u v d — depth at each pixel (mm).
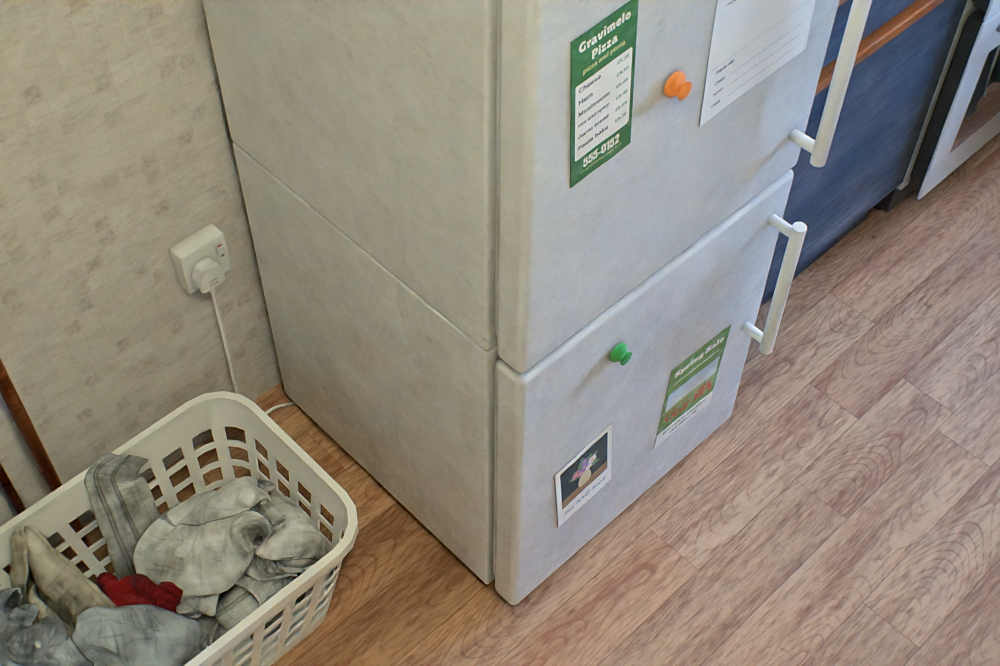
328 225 1801
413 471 2105
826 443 2381
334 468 2339
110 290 1978
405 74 1408
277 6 1547
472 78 1311
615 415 1927
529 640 2124
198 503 2105
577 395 1776
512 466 1788
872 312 2586
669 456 2234
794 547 2240
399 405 1985
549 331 1591
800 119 1769
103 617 1912
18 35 1594
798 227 1872
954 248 2701
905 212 2768
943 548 2240
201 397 2106
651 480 2240
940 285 2634
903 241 2713
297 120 1685
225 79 1788
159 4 1723
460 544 2131
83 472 2012
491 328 1615
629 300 1717
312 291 1993
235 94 1791
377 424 2109
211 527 2026
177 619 1967
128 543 2067
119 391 2135
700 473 2337
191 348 2206
